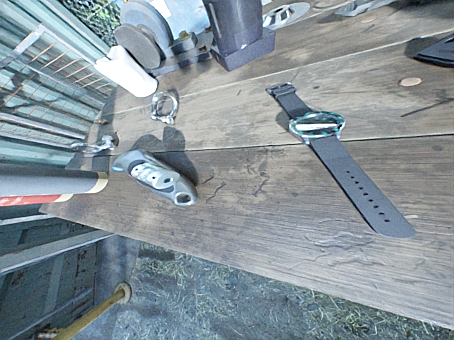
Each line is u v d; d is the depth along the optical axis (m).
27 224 0.926
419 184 0.078
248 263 0.091
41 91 0.982
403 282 0.066
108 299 0.854
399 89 0.103
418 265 0.066
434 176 0.077
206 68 0.216
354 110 0.108
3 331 0.682
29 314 0.762
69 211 0.186
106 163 0.204
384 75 0.112
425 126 0.088
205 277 0.804
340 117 0.098
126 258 1.037
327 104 0.119
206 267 0.824
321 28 0.161
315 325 0.584
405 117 0.094
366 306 0.557
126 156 0.143
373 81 0.113
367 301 0.067
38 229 0.972
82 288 0.951
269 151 0.119
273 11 0.198
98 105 1.345
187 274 0.845
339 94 0.119
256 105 0.147
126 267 1.006
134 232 0.134
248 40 0.158
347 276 0.073
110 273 1.032
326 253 0.080
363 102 0.109
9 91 0.872
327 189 0.093
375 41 0.128
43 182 0.130
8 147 0.851
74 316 0.856
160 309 0.817
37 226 0.957
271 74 0.160
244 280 0.733
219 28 0.148
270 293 0.676
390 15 0.134
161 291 0.857
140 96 0.251
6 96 0.847
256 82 0.162
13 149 0.869
